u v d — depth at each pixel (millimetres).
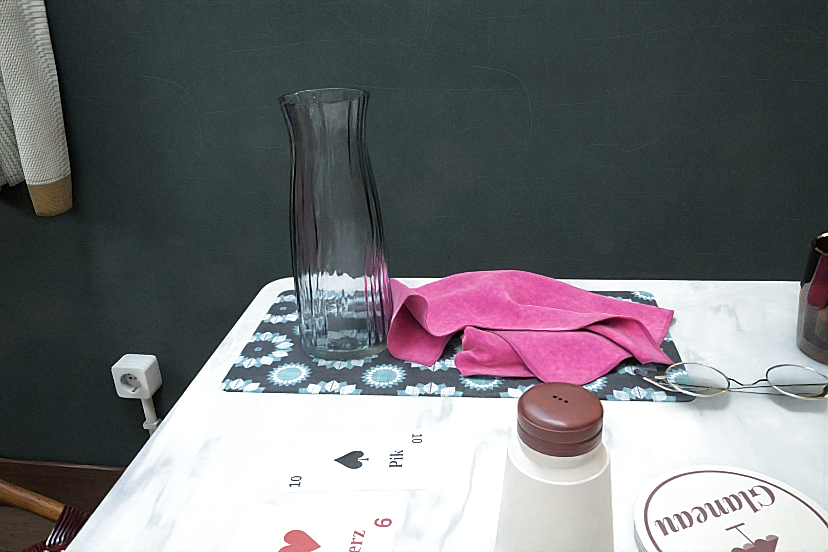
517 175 1048
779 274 1044
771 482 410
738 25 917
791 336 572
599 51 958
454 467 447
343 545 392
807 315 602
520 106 1006
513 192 1060
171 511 424
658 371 533
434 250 1121
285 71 1042
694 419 479
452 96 1016
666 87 963
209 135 1104
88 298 1273
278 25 1015
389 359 569
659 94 968
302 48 1023
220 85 1067
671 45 940
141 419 1373
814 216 1001
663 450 452
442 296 631
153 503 431
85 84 1103
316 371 558
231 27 1028
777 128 961
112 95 1103
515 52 977
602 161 1019
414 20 981
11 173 1065
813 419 473
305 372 557
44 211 1062
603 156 1016
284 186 1118
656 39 940
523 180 1050
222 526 410
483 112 1018
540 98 997
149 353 1302
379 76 1022
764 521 383
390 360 567
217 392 540
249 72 1051
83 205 1194
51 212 1068
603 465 319
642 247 1062
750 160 984
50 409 1402
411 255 1131
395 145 1060
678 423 476
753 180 995
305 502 425
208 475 452
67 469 1447
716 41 929
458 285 643
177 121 1103
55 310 1297
